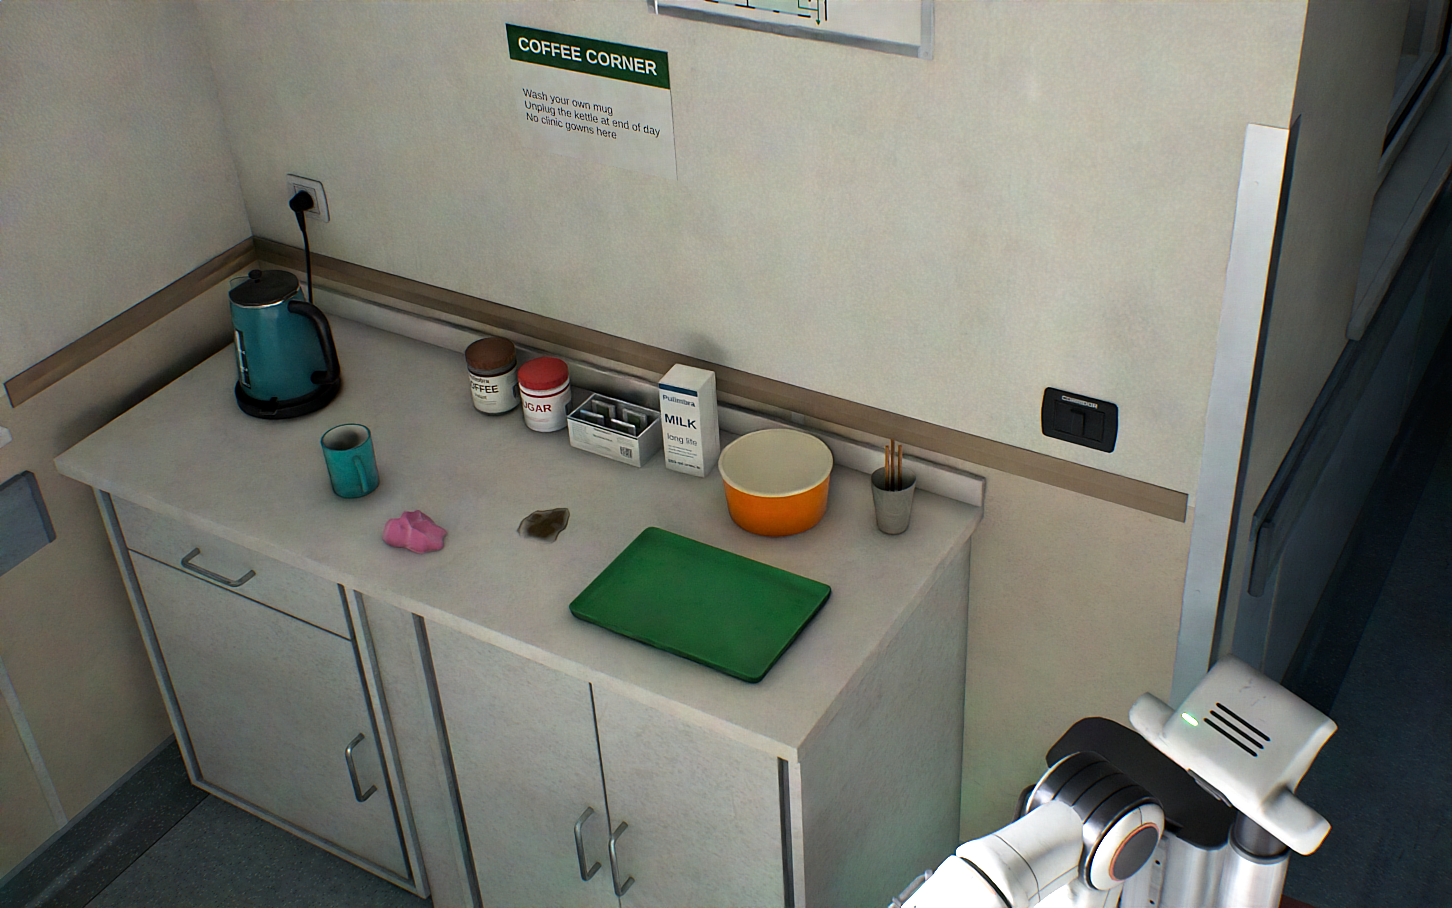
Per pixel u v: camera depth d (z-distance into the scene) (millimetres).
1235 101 2029
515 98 2650
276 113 2977
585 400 2872
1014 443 2484
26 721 3023
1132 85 2089
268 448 2801
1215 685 1350
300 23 2823
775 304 2590
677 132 2514
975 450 2523
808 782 2281
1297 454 2691
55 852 3169
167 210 3002
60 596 3019
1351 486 3493
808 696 2237
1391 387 3657
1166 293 2217
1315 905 2998
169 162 2977
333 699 2822
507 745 2607
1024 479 2510
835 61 2301
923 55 2215
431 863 2960
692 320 2702
